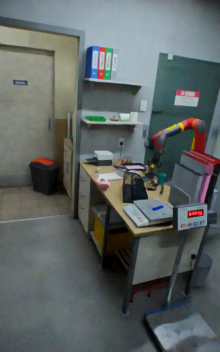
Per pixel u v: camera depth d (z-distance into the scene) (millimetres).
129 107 2768
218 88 3126
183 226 1477
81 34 2283
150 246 1663
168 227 1621
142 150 3061
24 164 3742
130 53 2533
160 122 3004
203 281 2149
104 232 2160
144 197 1892
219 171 1657
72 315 1797
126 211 1726
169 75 2801
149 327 1762
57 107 3536
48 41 3162
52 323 1721
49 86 3440
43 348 1550
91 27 2299
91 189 2464
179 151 3294
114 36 2408
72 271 2224
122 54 2507
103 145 2833
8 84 3238
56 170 3588
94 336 1660
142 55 2589
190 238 1793
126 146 2953
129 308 1903
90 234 2685
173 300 2015
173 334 1623
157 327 1662
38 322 1717
